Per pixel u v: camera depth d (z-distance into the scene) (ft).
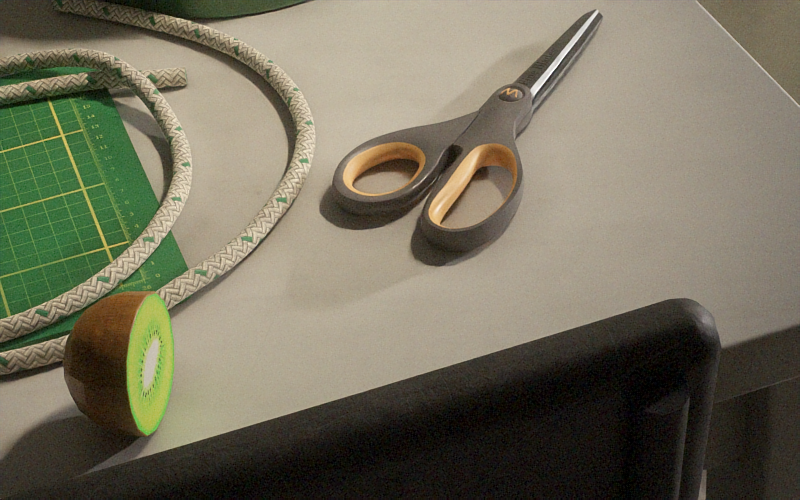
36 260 2.716
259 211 2.733
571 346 2.088
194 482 1.981
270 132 2.950
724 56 3.015
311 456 2.006
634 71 3.001
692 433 2.207
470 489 2.122
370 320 2.560
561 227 2.689
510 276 2.610
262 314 2.591
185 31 3.181
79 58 3.070
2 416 2.466
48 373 2.529
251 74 3.093
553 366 2.074
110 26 3.264
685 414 2.116
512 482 2.142
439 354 2.492
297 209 2.780
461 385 2.056
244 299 2.621
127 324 2.315
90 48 3.210
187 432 2.412
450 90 3.002
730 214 2.679
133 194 2.828
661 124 2.875
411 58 3.090
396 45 3.126
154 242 2.690
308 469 2.005
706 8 4.697
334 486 2.028
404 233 2.710
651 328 2.105
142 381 2.353
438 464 2.067
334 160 2.873
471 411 2.045
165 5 3.246
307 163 2.831
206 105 3.030
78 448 2.404
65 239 2.751
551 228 2.689
